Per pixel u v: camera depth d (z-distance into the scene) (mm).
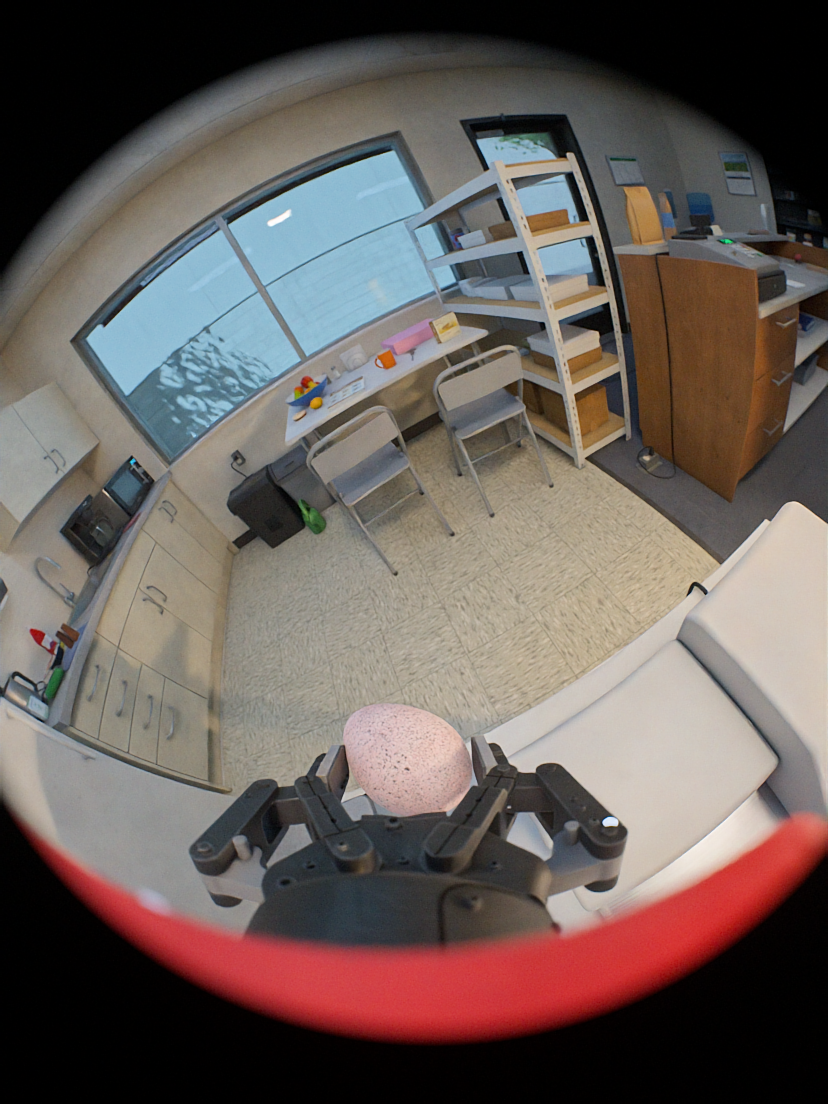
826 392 1215
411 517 2010
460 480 2060
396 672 1379
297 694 1482
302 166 1231
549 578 1390
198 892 585
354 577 1865
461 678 1255
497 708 1123
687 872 153
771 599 185
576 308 1178
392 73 805
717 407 1023
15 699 565
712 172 1266
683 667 229
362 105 985
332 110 963
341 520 2288
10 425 864
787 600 177
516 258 1998
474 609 1441
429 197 1610
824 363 1164
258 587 2184
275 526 2317
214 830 74
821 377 1173
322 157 1223
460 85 966
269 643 1784
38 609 1025
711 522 1199
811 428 1160
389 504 2184
